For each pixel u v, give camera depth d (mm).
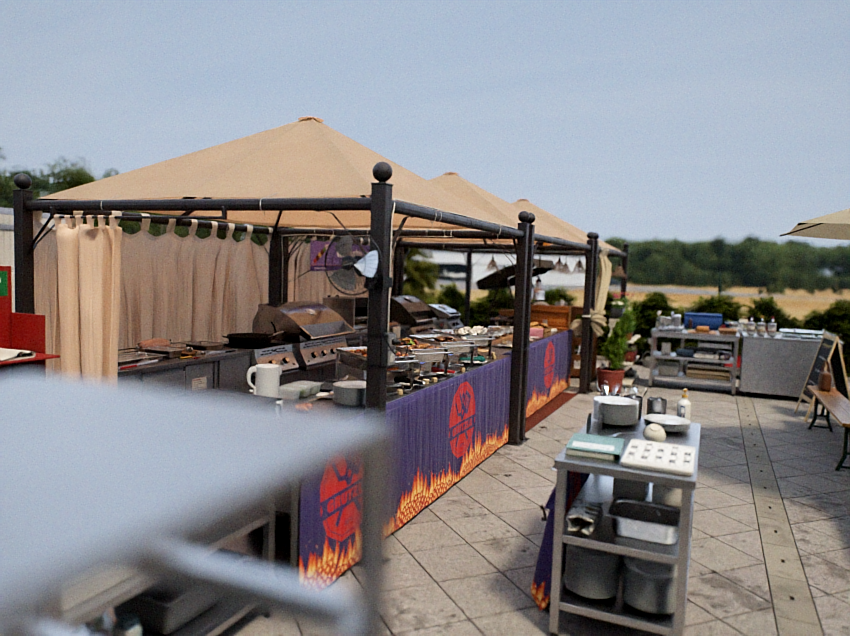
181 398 782
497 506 4823
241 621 3182
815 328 11940
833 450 6771
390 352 3698
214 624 2890
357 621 682
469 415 5442
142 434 618
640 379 10861
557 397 9034
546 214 10661
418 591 3526
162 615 2773
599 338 13425
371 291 3701
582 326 9367
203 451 570
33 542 381
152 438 605
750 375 9526
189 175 4796
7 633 322
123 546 383
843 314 11773
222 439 609
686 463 3004
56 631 884
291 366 6518
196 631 2832
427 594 3497
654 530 3007
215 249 6785
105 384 852
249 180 4449
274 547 3539
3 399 747
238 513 475
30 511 426
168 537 414
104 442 588
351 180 4073
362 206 3719
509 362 6451
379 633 703
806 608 3507
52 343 5218
